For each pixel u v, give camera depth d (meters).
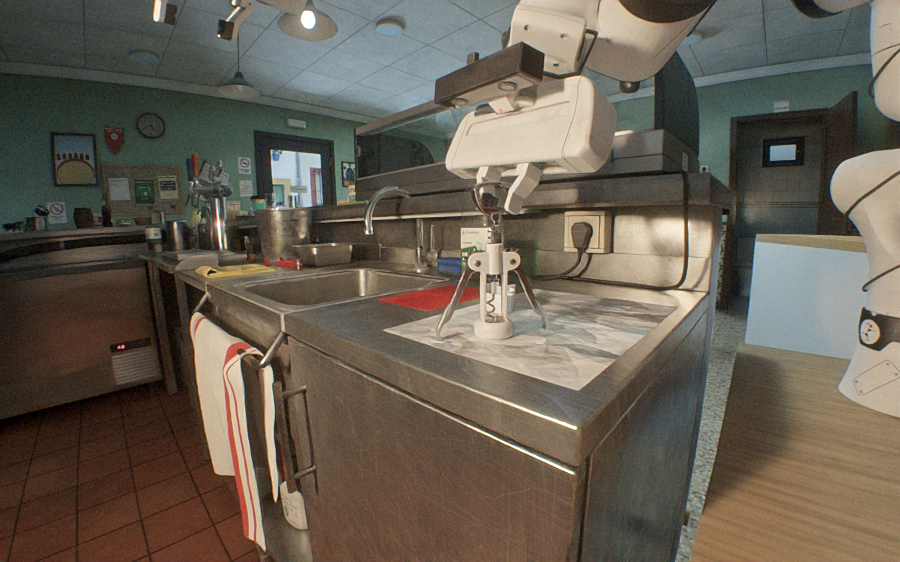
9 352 1.514
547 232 0.804
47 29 2.125
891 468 0.326
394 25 2.675
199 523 1.123
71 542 0.978
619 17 0.314
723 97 3.566
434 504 0.323
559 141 0.303
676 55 0.590
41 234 1.904
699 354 0.578
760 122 3.404
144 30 2.415
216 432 0.733
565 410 0.229
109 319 1.841
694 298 0.547
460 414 0.280
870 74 2.676
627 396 0.274
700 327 0.552
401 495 0.359
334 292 1.055
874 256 0.457
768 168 4.483
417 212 0.946
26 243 1.910
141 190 3.353
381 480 0.383
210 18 2.401
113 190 3.178
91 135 2.984
